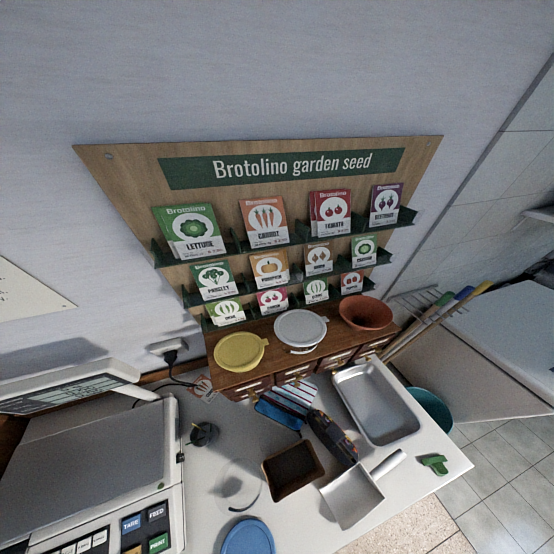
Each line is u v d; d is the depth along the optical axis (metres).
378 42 0.268
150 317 0.533
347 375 0.786
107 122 0.244
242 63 0.243
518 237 0.897
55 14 0.183
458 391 1.135
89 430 0.571
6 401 0.378
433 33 0.279
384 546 0.939
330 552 0.469
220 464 0.590
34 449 0.538
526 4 0.288
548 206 0.753
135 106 0.241
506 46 0.320
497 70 0.343
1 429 0.615
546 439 1.251
